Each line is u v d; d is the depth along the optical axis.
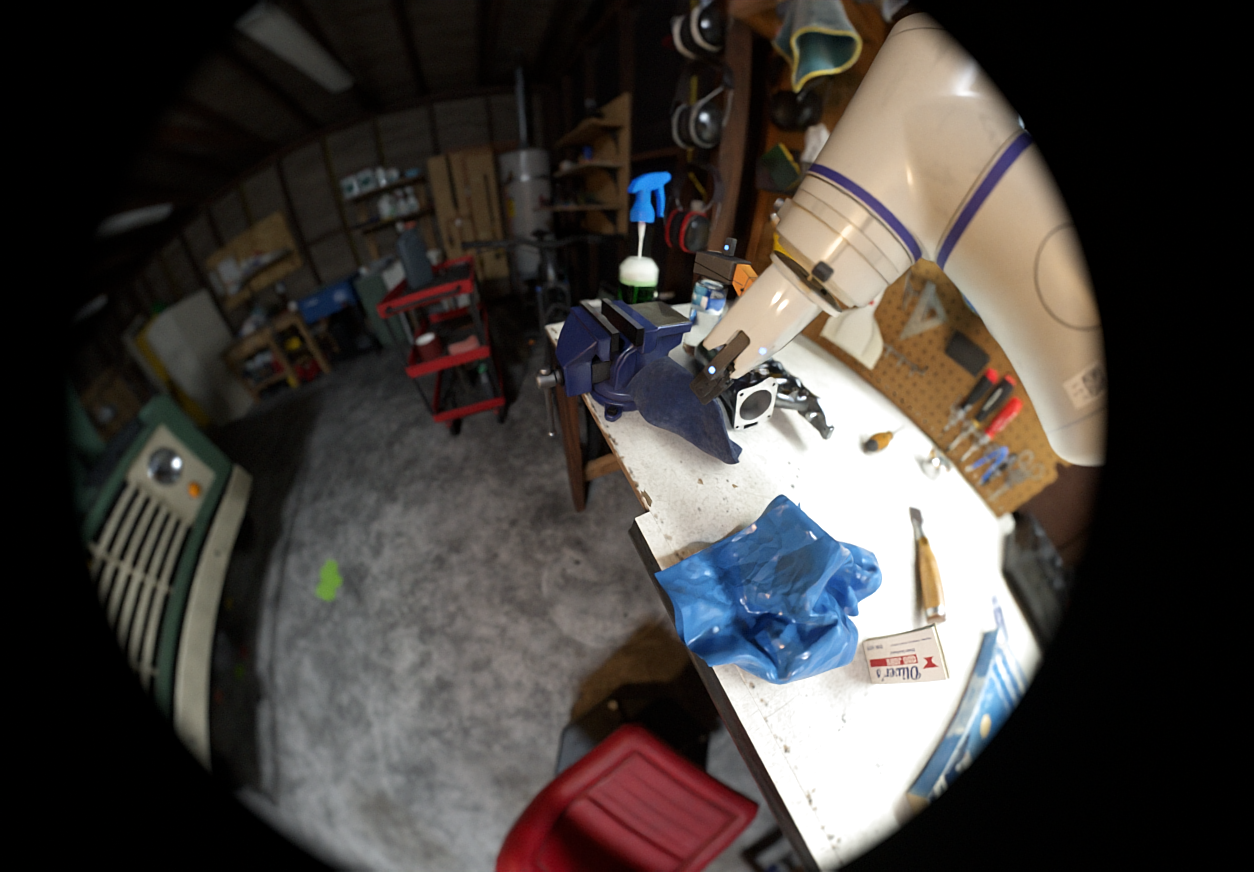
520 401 1.746
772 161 0.375
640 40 0.609
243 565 0.685
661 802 0.175
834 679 0.108
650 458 0.322
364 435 1.534
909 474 0.248
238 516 0.562
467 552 1.019
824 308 0.133
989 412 0.145
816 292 0.135
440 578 0.920
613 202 1.461
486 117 1.664
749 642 0.150
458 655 0.694
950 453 0.240
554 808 0.165
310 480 1.224
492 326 2.638
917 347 0.292
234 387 1.578
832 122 0.236
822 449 0.310
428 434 1.541
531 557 1.017
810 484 0.272
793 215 0.116
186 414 1.489
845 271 0.102
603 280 2.264
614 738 0.307
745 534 0.226
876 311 0.365
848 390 0.412
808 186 0.098
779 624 0.147
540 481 1.299
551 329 0.583
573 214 2.337
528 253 2.394
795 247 0.121
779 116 0.288
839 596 0.152
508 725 0.516
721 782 0.186
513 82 1.509
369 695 0.487
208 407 1.319
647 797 0.189
